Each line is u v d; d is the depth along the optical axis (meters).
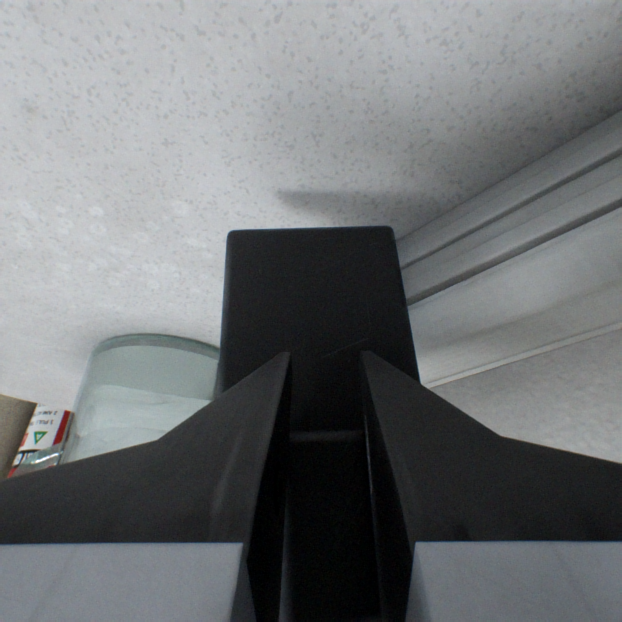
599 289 0.132
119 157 0.153
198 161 0.154
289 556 0.085
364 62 0.123
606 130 0.133
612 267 0.124
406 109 0.134
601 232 0.122
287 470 0.092
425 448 0.058
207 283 0.216
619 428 0.217
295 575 0.083
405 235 0.183
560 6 0.110
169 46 0.121
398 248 0.182
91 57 0.124
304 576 0.083
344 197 0.166
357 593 0.081
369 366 0.091
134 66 0.126
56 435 0.691
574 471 0.052
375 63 0.123
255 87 0.130
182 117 0.139
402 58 0.122
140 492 0.050
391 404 0.072
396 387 0.080
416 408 0.071
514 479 0.051
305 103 0.134
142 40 0.119
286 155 0.150
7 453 0.873
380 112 0.136
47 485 0.052
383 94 0.131
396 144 0.145
